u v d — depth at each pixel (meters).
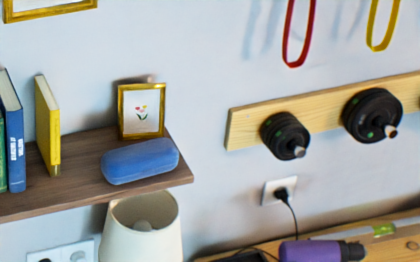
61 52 1.932
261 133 2.196
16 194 1.934
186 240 2.425
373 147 2.399
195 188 2.308
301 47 2.110
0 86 1.866
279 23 2.047
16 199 1.923
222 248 2.487
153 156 1.937
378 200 2.545
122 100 2.002
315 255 2.177
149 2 1.914
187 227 2.393
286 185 2.383
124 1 1.895
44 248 2.293
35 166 1.996
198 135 2.195
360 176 2.458
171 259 2.153
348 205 2.522
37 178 1.969
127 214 2.280
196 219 2.383
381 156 2.431
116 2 1.891
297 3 2.026
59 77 1.972
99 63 1.978
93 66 1.978
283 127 2.148
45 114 1.908
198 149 2.225
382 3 2.095
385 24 2.138
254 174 2.337
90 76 1.993
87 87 2.010
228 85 2.121
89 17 1.896
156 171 1.953
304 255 2.177
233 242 2.484
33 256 2.286
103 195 1.929
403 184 2.531
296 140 2.153
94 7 1.865
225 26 2.010
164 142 1.965
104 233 2.181
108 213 2.145
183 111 2.133
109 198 1.939
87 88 2.012
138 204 2.257
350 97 2.228
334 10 2.068
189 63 2.048
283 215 2.471
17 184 1.923
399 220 2.473
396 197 2.559
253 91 2.155
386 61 2.215
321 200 2.476
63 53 1.935
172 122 2.145
